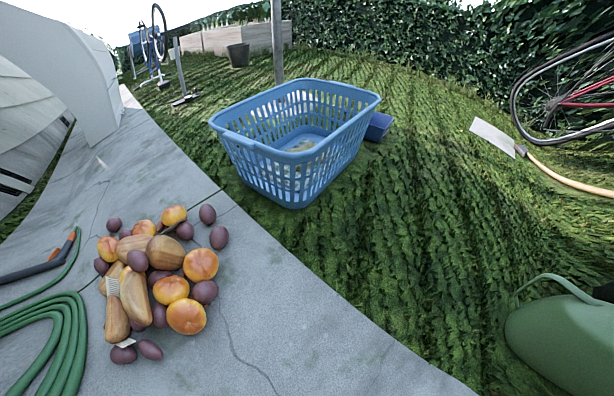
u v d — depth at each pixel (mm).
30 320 442
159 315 469
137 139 1241
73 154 1276
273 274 624
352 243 698
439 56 2080
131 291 428
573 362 316
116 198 851
